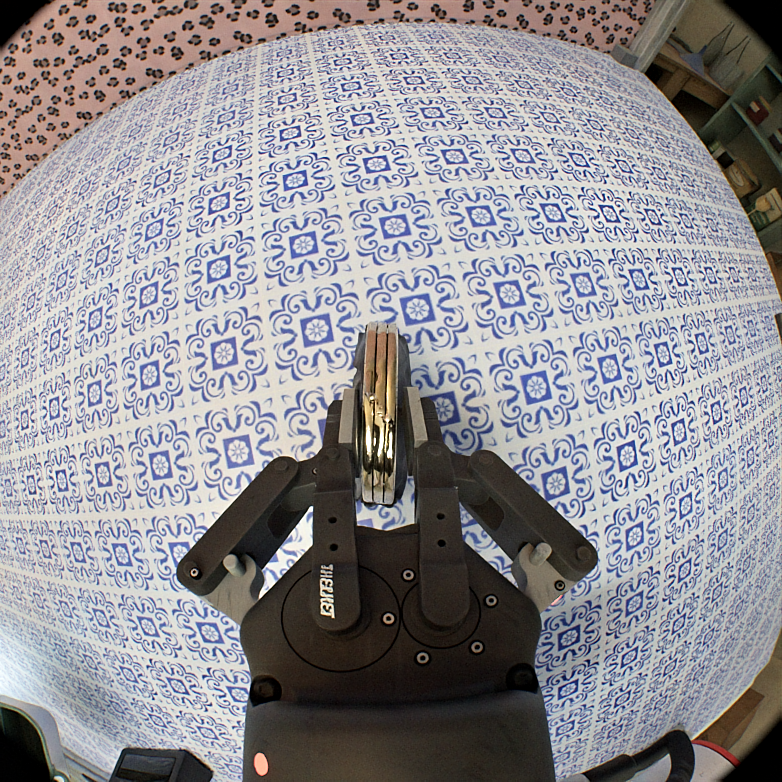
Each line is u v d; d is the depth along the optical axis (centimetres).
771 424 22.6
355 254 24.0
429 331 23.3
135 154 26.2
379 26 29.7
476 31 30.0
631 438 22.4
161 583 20.6
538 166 25.6
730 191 27.4
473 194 24.9
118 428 22.2
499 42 29.6
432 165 25.3
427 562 7.9
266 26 26.3
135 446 22.0
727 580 20.2
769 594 19.2
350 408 14.0
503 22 29.3
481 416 22.6
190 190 25.1
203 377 22.8
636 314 23.8
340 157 25.4
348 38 29.0
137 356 22.9
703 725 15.7
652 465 22.1
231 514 9.5
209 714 18.6
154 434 22.2
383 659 6.3
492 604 7.3
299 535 21.4
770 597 19.1
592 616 20.4
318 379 22.8
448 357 23.1
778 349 23.9
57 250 24.6
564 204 25.1
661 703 18.0
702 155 28.1
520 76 28.1
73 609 19.4
